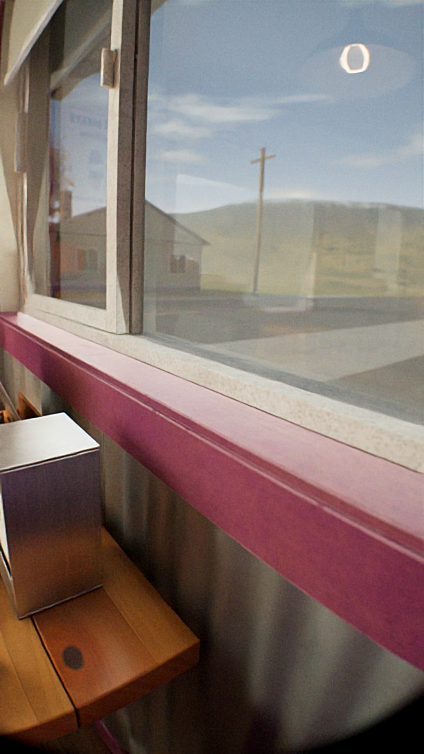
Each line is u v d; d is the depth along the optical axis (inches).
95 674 12.74
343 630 9.68
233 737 14.49
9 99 42.54
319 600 9.95
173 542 17.41
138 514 19.82
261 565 12.68
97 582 16.97
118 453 21.33
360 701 9.52
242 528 12.38
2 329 41.88
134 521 20.03
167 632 14.83
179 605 16.67
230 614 13.99
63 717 11.01
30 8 33.24
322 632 10.52
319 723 10.34
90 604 16.10
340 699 9.89
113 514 22.22
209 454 13.52
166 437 15.77
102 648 13.90
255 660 12.77
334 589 9.54
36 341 30.92
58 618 15.19
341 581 9.36
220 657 14.56
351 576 9.11
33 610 15.19
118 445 19.69
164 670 13.56
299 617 11.42
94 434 23.51
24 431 16.90
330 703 10.08
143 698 22.18
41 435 16.58
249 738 13.18
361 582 8.88
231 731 14.78
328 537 9.66
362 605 8.85
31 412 29.44
